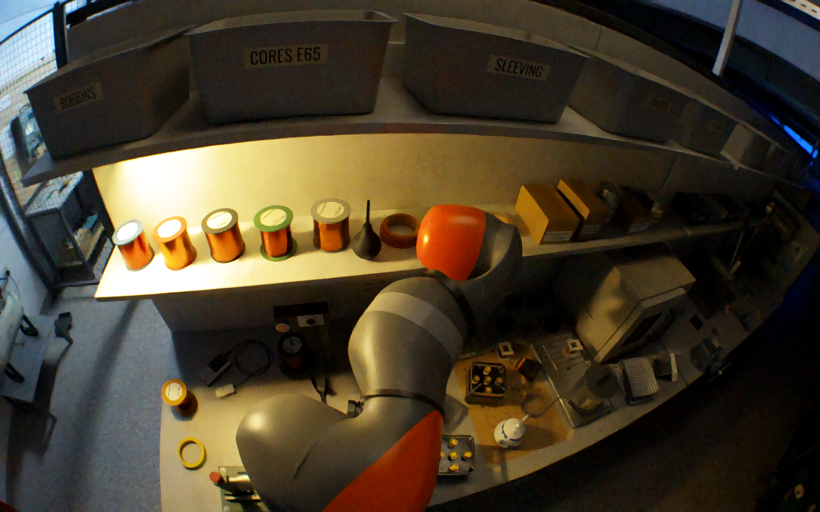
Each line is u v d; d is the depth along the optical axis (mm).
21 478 559
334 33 396
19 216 1263
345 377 1028
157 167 635
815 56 939
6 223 1091
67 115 296
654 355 1227
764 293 1692
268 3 512
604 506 1427
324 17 538
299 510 243
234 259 714
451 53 463
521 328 1239
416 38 530
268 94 432
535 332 1267
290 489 247
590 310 1186
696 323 1363
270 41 376
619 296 1041
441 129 526
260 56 386
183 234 642
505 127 554
